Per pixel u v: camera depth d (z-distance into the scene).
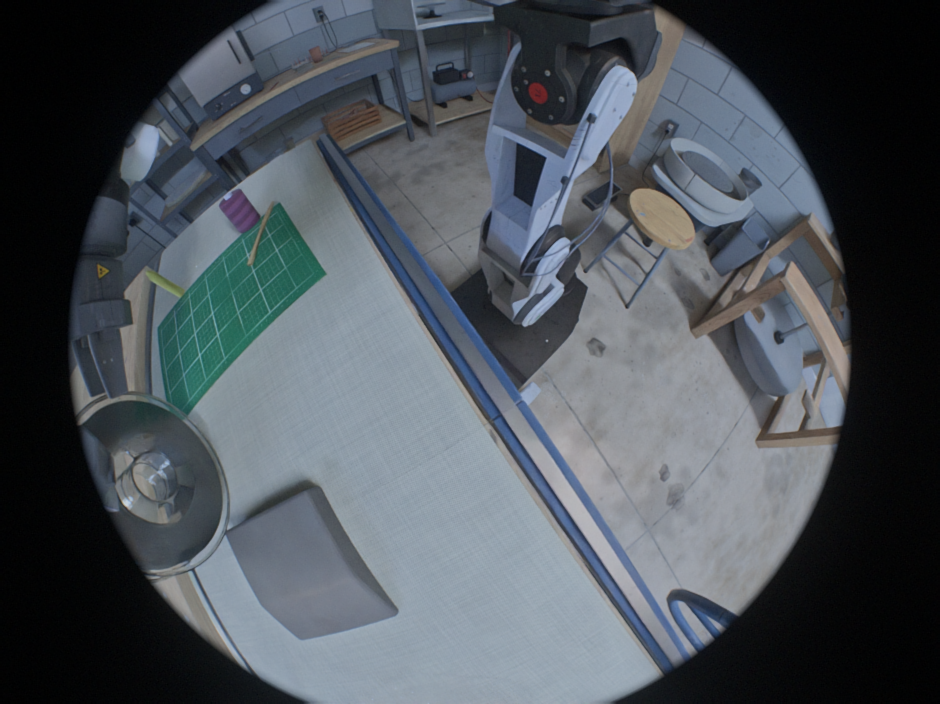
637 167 1.501
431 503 0.223
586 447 0.979
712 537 0.748
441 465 0.235
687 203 0.849
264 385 0.270
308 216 0.357
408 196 1.486
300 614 0.161
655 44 0.174
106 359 0.107
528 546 0.203
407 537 0.212
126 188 0.108
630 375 1.058
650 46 0.176
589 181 1.469
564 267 0.867
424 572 0.199
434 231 1.375
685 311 1.136
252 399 0.266
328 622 0.164
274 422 0.255
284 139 1.531
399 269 0.321
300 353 0.280
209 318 0.308
